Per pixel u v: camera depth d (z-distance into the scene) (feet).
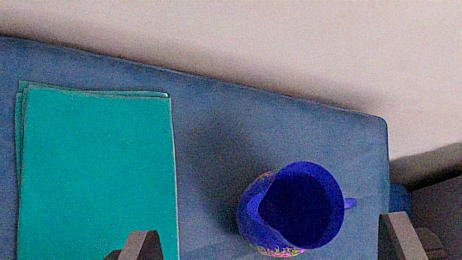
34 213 1.728
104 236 1.802
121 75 2.036
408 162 3.538
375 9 1.779
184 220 1.959
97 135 1.909
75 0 1.834
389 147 3.245
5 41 1.913
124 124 1.961
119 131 1.947
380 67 2.205
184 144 2.052
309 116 2.315
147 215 1.891
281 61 2.224
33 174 1.766
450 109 2.584
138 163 1.935
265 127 2.212
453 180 3.494
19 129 1.803
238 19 1.919
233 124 2.159
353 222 2.237
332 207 1.835
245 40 2.069
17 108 1.822
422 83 2.319
